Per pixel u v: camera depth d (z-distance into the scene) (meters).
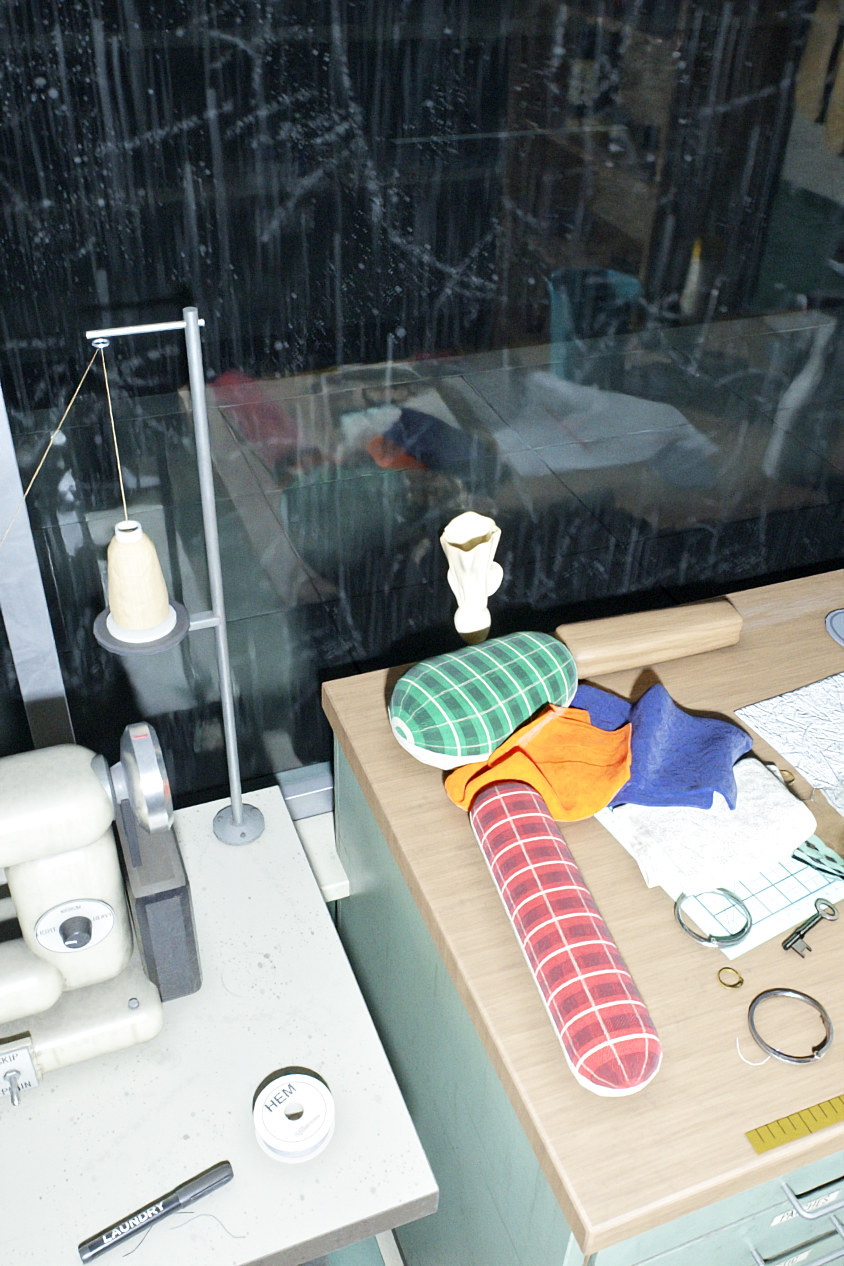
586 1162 0.853
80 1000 1.053
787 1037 0.945
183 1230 0.938
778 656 1.361
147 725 0.988
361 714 1.251
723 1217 0.961
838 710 1.284
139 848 1.046
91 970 1.041
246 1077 1.050
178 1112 1.020
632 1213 0.825
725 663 1.346
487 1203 1.096
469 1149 1.120
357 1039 1.085
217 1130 1.008
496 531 1.276
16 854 0.931
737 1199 0.948
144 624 1.053
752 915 1.042
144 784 0.952
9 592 1.141
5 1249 0.921
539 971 0.941
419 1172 0.984
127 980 1.072
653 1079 0.910
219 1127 1.010
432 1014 1.152
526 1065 0.916
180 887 1.018
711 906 1.049
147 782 0.953
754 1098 0.900
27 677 1.209
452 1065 1.118
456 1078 1.113
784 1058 0.923
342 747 1.254
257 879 1.237
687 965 0.999
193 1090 1.038
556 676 1.200
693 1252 0.986
